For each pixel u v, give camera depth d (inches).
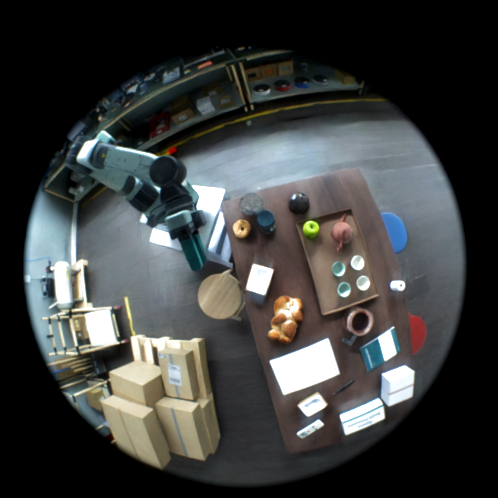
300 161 66.49
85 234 86.77
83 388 64.73
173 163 13.81
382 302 30.92
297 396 32.16
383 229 32.09
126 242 78.40
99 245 82.70
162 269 72.88
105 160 13.28
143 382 48.63
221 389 63.76
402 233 41.03
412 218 55.65
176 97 75.53
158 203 31.37
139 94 50.30
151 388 50.38
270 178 68.05
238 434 60.25
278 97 66.27
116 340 67.95
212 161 73.71
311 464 52.10
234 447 59.69
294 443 30.60
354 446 49.75
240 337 64.53
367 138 61.69
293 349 33.50
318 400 30.42
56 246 73.97
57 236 75.29
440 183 52.81
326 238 34.18
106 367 75.67
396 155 58.45
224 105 69.52
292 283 34.80
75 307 78.38
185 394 54.25
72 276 80.87
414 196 55.86
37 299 56.64
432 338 49.16
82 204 91.16
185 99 68.98
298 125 68.22
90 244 84.67
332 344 32.15
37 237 61.51
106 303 78.11
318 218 34.68
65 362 60.77
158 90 48.66
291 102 70.18
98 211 85.95
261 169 69.11
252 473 56.18
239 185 70.09
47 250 67.49
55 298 62.41
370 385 29.30
